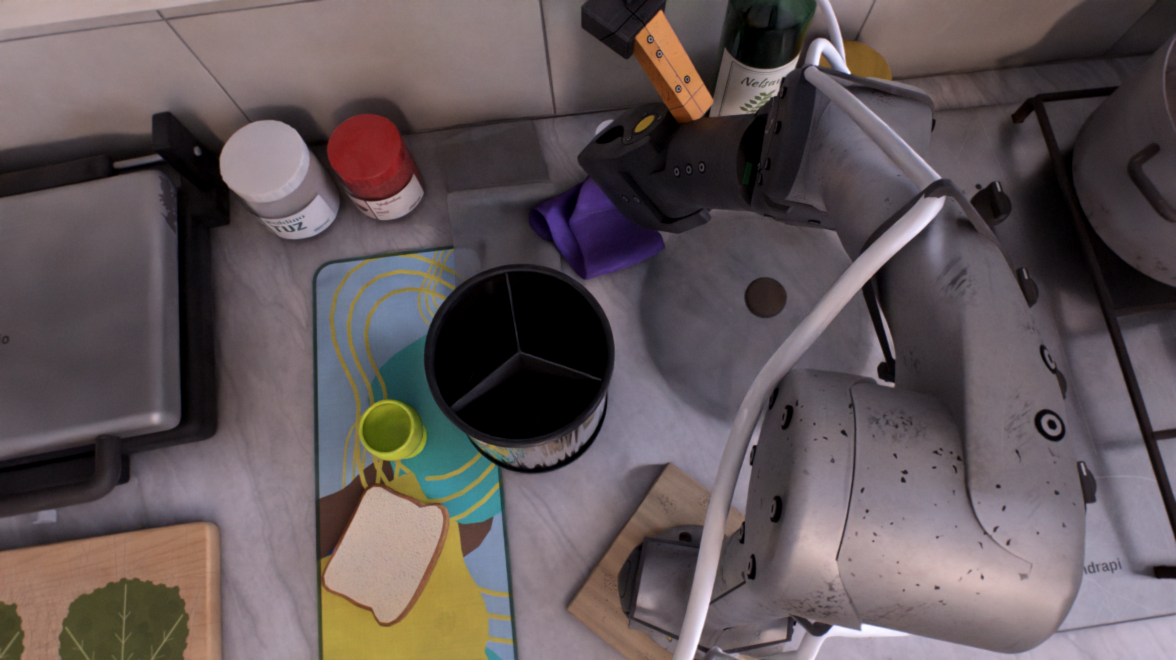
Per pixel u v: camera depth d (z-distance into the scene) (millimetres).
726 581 338
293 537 650
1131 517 632
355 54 642
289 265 726
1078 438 653
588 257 711
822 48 362
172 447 675
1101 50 766
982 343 187
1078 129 745
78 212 628
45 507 566
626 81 728
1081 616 610
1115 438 653
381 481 659
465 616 625
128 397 579
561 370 521
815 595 179
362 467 663
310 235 717
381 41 630
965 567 170
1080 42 748
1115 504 636
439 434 671
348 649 619
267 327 707
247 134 656
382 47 637
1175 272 626
